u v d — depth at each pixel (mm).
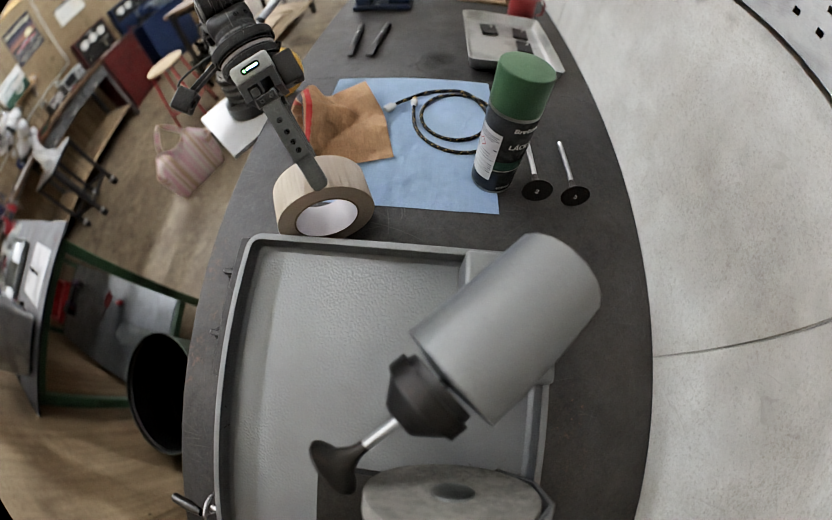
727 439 149
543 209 404
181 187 1388
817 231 80
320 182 260
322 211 374
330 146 422
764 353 136
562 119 478
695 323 253
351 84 507
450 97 489
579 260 171
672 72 266
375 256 327
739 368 166
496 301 165
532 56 241
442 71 523
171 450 502
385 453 252
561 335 161
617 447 279
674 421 245
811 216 87
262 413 261
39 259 365
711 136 221
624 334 336
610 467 268
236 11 168
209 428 284
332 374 281
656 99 318
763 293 151
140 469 381
